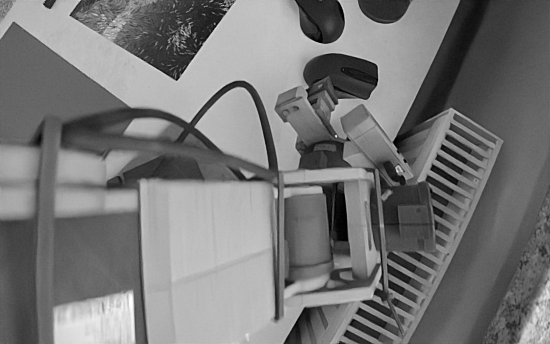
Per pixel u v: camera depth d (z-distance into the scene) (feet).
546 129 1.144
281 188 0.476
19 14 1.477
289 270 0.544
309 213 0.571
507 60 1.762
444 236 1.197
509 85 1.609
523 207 1.077
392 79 1.417
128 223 0.274
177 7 1.455
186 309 0.306
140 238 0.281
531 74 1.431
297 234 0.557
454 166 1.379
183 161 1.298
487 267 1.102
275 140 1.379
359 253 0.624
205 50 1.437
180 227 0.315
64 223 0.223
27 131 1.377
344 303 1.238
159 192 0.300
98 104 1.393
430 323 1.238
